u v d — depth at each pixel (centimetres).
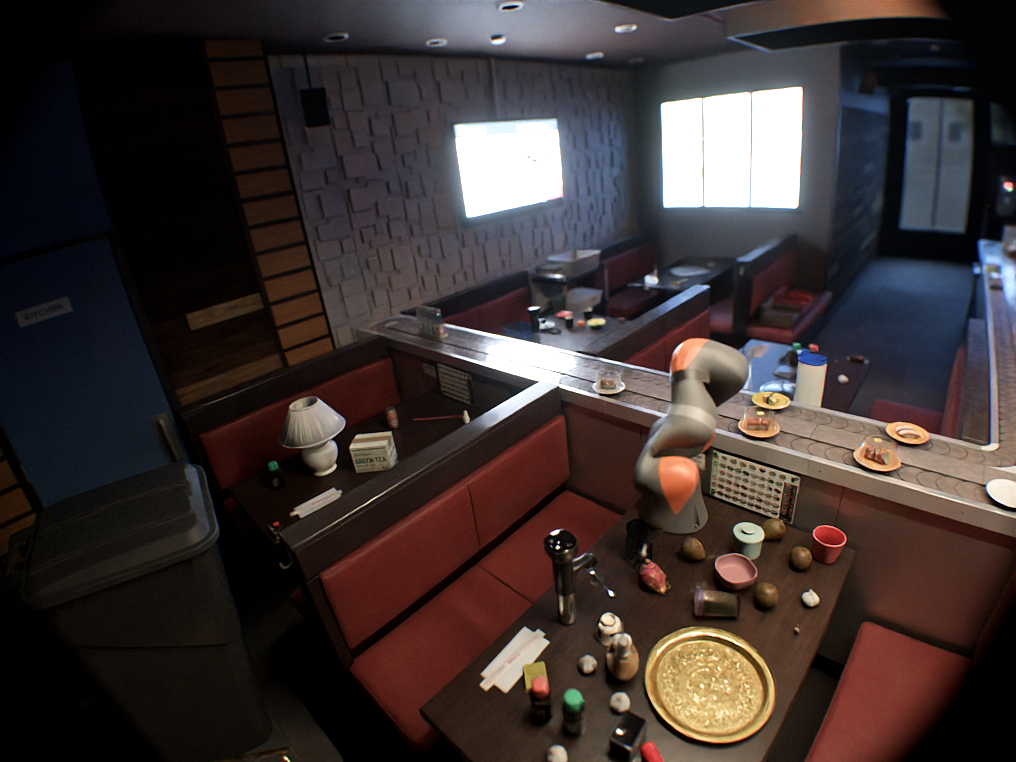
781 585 153.2
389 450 245.7
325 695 210.8
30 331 211.7
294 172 322.7
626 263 588.1
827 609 141.4
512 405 224.2
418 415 297.9
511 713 127.4
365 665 176.0
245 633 246.7
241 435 284.1
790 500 173.3
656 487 127.7
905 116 699.8
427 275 418.0
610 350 278.6
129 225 236.5
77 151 211.2
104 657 139.2
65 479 233.2
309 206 336.1
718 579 160.1
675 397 140.5
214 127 255.1
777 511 178.6
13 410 210.8
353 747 187.2
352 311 374.6
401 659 176.9
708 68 512.1
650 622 148.8
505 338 314.1
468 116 416.6
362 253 373.3
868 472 151.7
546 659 141.8
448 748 172.1
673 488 125.9
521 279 482.2
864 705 134.0
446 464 194.2
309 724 197.7
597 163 556.8
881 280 666.9
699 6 203.2
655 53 469.7
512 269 492.6
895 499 145.8
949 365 414.1
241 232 278.6
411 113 377.5
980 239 682.1
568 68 493.7
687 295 346.6
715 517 187.6
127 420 252.2
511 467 218.2
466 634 184.7
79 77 202.8
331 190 345.9
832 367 288.3
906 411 280.7
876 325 520.4
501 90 435.3
